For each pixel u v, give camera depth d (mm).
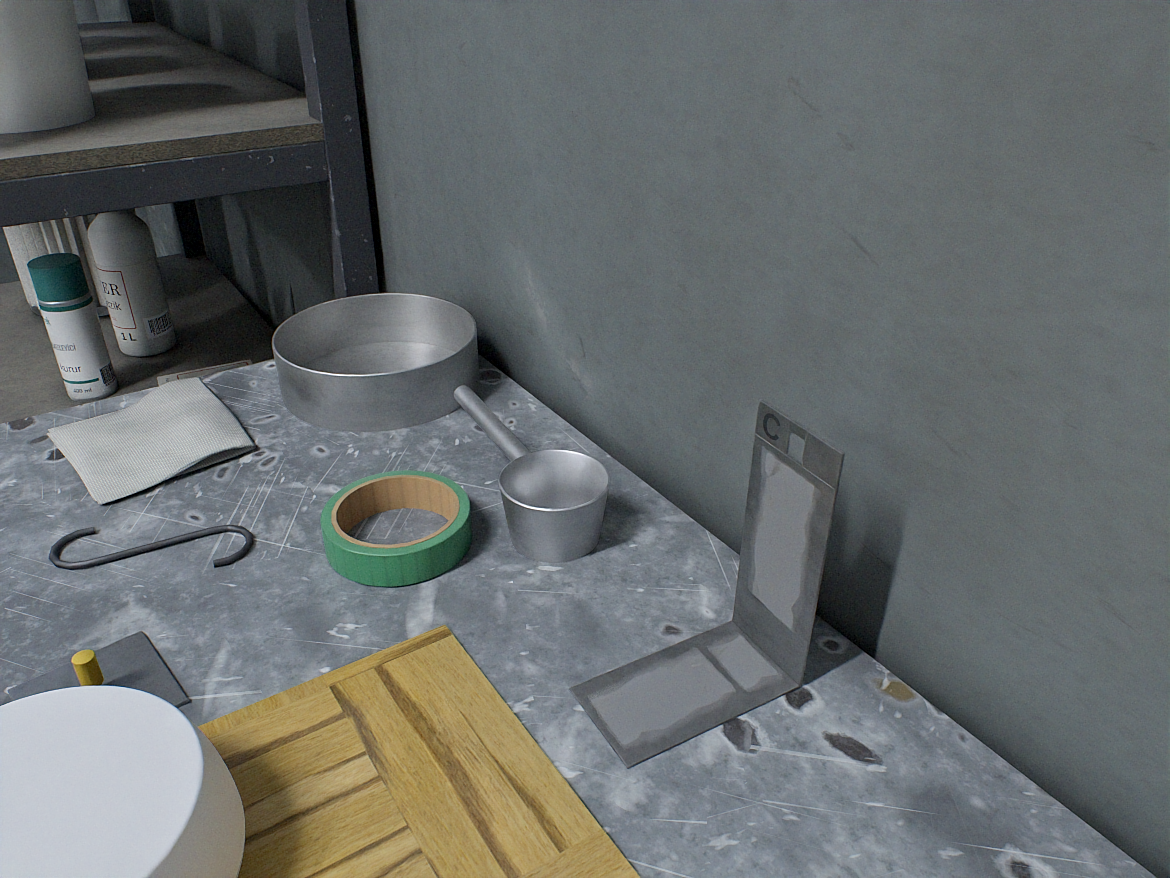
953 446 437
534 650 515
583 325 695
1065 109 349
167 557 584
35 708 393
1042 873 400
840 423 496
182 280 1712
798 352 508
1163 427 352
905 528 478
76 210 826
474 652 513
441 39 756
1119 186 340
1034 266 377
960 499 443
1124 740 405
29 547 592
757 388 546
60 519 618
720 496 609
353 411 713
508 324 802
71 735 379
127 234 1334
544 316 743
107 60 1237
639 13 539
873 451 482
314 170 930
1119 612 389
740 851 408
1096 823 430
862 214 444
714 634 525
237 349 1455
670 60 528
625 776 442
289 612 540
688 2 502
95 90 1050
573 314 703
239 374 807
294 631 527
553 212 685
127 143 829
